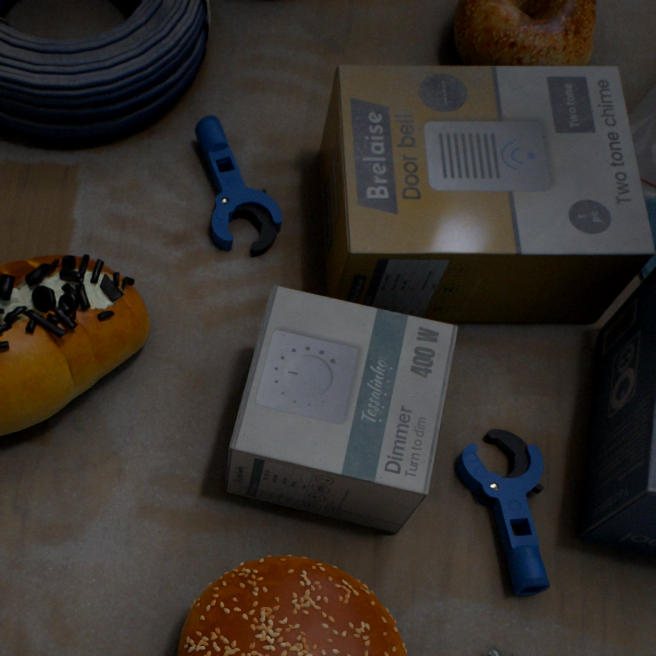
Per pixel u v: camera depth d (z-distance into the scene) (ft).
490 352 1.365
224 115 1.522
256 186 1.470
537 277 1.267
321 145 1.469
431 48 1.584
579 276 1.266
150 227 1.437
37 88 1.374
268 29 1.593
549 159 1.271
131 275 1.403
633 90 1.556
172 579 1.224
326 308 1.195
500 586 1.230
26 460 1.285
